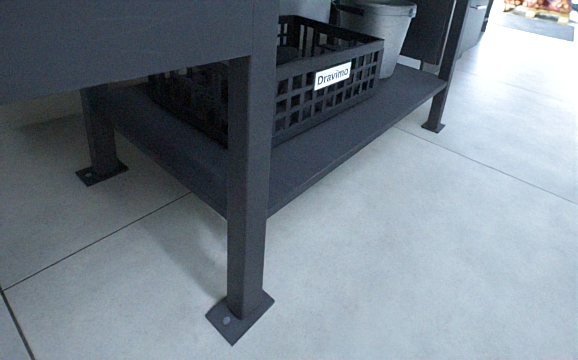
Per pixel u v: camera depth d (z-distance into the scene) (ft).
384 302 1.666
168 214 2.001
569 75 6.504
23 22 0.574
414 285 1.777
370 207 2.291
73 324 1.394
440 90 3.179
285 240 1.938
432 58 4.716
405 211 2.300
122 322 1.425
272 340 1.438
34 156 2.319
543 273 1.964
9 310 1.416
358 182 2.529
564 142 3.662
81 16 0.640
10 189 2.018
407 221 2.213
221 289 1.617
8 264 1.592
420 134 3.387
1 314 1.393
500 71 6.094
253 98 1.112
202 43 0.876
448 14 4.462
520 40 9.576
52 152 2.383
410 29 4.811
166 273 1.655
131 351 1.333
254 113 1.138
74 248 1.714
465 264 1.949
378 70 2.586
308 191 2.359
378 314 1.605
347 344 1.463
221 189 1.460
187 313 1.494
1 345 1.294
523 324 1.655
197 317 1.484
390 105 2.565
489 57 7.032
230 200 1.303
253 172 1.227
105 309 1.464
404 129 3.443
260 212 1.339
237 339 1.409
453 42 3.191
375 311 1.617
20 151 2.347
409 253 1.970
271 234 1.965
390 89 2.889
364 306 1.633
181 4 0.797
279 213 2.128
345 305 1.625
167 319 1.460
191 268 1.698
